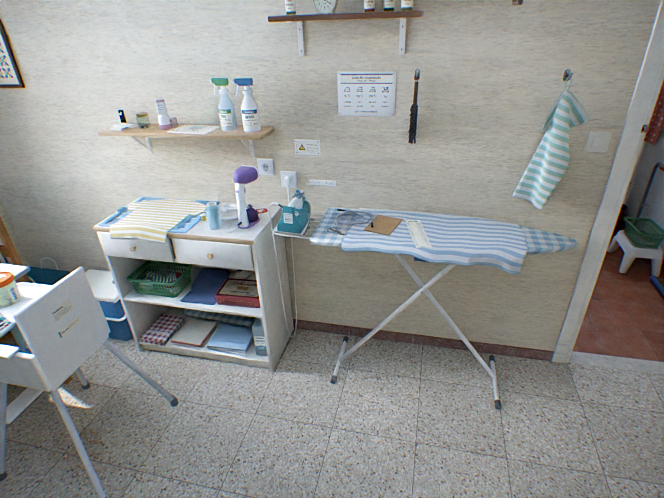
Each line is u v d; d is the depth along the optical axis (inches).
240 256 77.47
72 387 90.47
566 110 65.84
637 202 141.05
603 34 61.76
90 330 68.07
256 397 86.70
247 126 76.17
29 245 113.05
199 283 94.47
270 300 86.92
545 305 86.47
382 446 76.01
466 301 90.34
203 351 94.83
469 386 87.37
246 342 94.14
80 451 65.24
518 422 79.37
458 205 80.08
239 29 73.18
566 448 74.30
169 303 89.53
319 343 100.24
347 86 73.76
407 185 80.42
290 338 102.13
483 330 93.08
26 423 82.57
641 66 62.62
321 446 76.42
